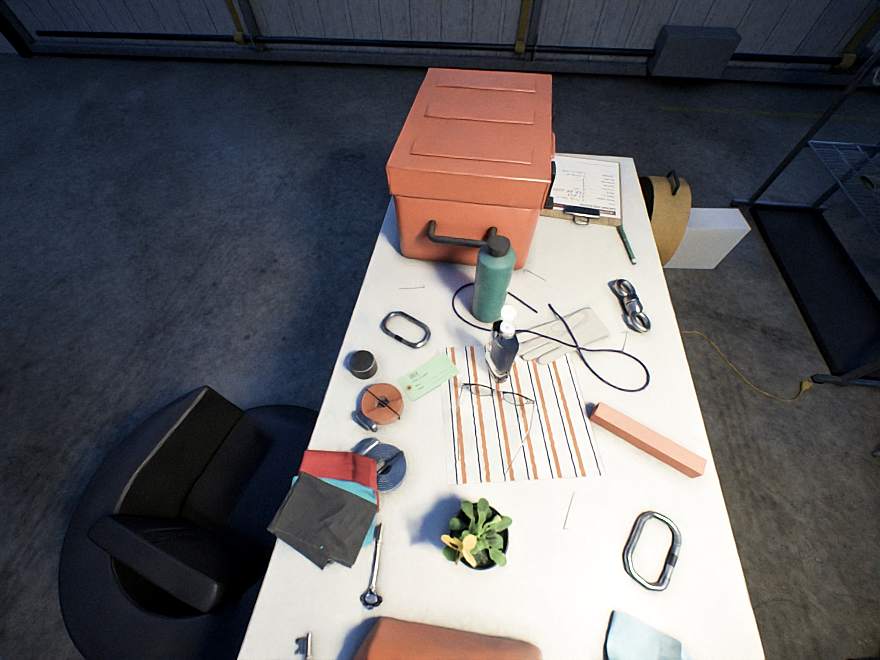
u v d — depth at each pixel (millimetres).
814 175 2552
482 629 507
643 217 973
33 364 1823
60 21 3759
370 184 2588
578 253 904
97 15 3669
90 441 1599
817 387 1673
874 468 1473
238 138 2967
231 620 723
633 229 948
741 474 1472
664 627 504
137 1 3516
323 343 1858
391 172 696
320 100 3299
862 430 1559
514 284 853
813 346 1792
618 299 822
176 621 728
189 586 712
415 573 545
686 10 3006
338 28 3474
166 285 2098
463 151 703
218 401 1078
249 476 1092
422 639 464
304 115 3154
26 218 2460
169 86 3525
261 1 3377
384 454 617
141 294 2064
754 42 3114
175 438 972
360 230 2323
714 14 3001
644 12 3056
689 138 2839
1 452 1579
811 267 2071
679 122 2973
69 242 2317
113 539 759
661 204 1626
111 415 1665
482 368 732
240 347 1854
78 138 3024
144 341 1886
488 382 715
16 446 1593
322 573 547
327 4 3326
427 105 815
